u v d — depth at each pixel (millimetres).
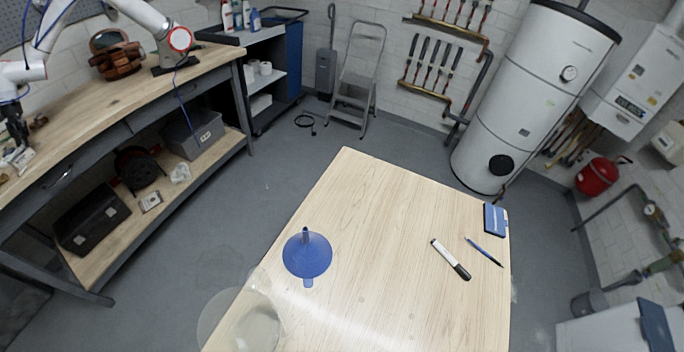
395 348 375
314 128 2183
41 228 780
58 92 720
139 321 886
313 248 438
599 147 1572
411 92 2126
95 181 1072
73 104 684
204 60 1037
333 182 639
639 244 1024
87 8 675
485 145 1572
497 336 396
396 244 532
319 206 578
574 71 920
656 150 1051
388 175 685
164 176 1269
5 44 413
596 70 899
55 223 738
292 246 453
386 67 2052
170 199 1166
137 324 873
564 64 948
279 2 1951
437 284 472
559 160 1821
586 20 756
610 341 708
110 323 829
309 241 425
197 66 979
